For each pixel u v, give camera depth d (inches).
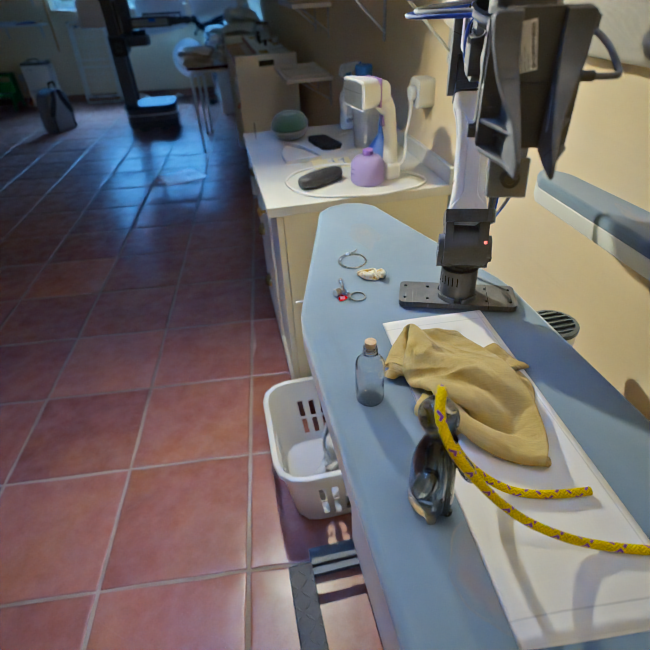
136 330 94.57
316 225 56.11
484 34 19.44
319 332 32.07
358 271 37.61
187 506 62.62
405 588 18.67
